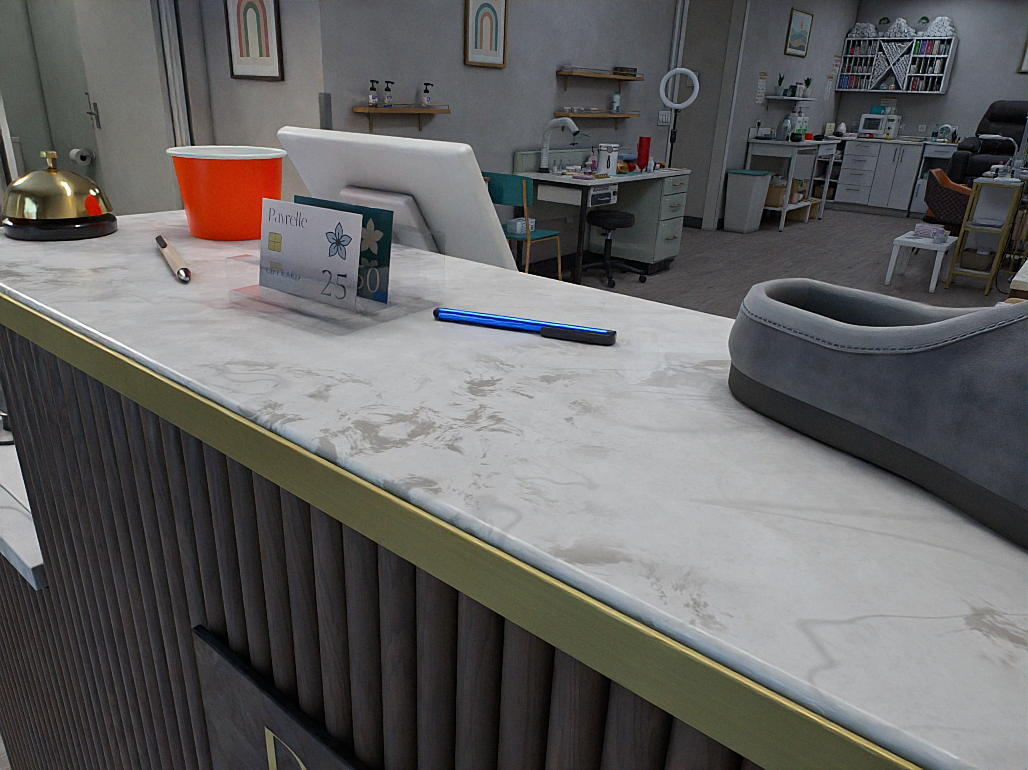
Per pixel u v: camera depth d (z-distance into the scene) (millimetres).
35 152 5546
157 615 564
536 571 211
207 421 317
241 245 601
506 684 301
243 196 603
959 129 8823
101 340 378
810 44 8213
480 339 396
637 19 5379
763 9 7011
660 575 205
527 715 299
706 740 240
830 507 244
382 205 709
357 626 365
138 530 534
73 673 775
